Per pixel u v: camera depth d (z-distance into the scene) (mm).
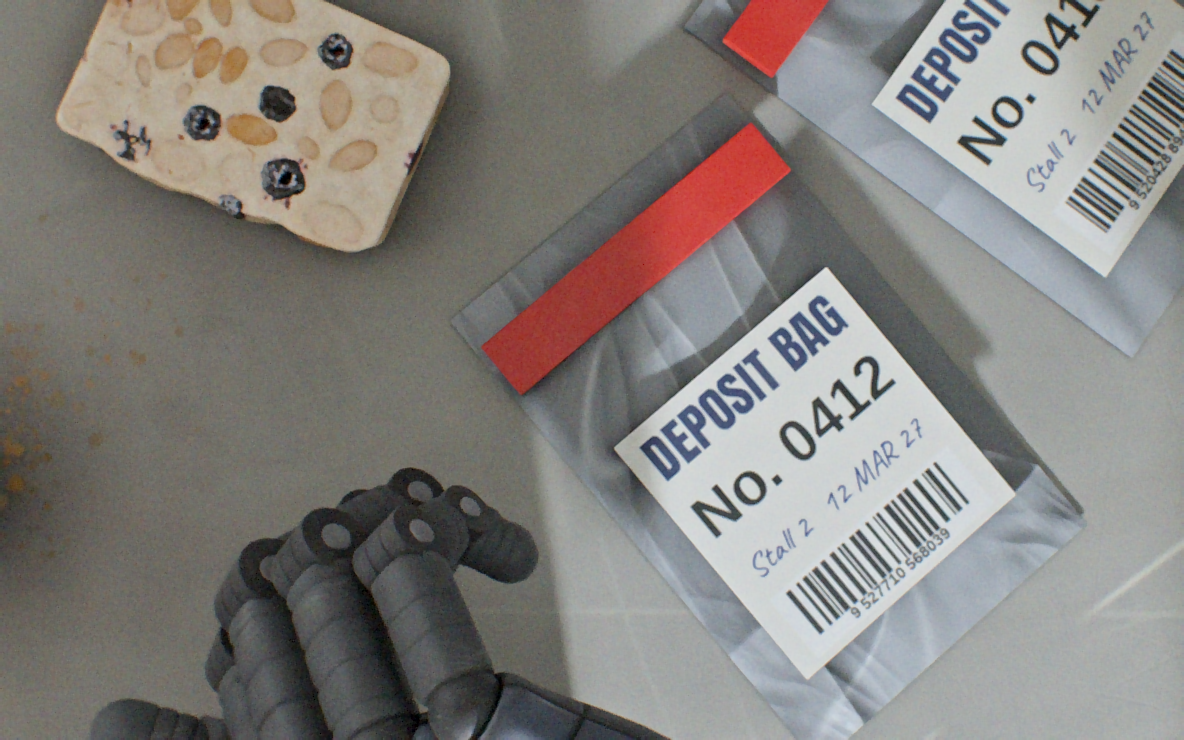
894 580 481
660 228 482
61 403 472
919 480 484
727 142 486
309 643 335
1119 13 500
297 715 336
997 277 500
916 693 488
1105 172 496
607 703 480
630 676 481
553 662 479
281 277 480
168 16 468
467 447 481
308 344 479
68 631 467
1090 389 500
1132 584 497
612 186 490
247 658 346
